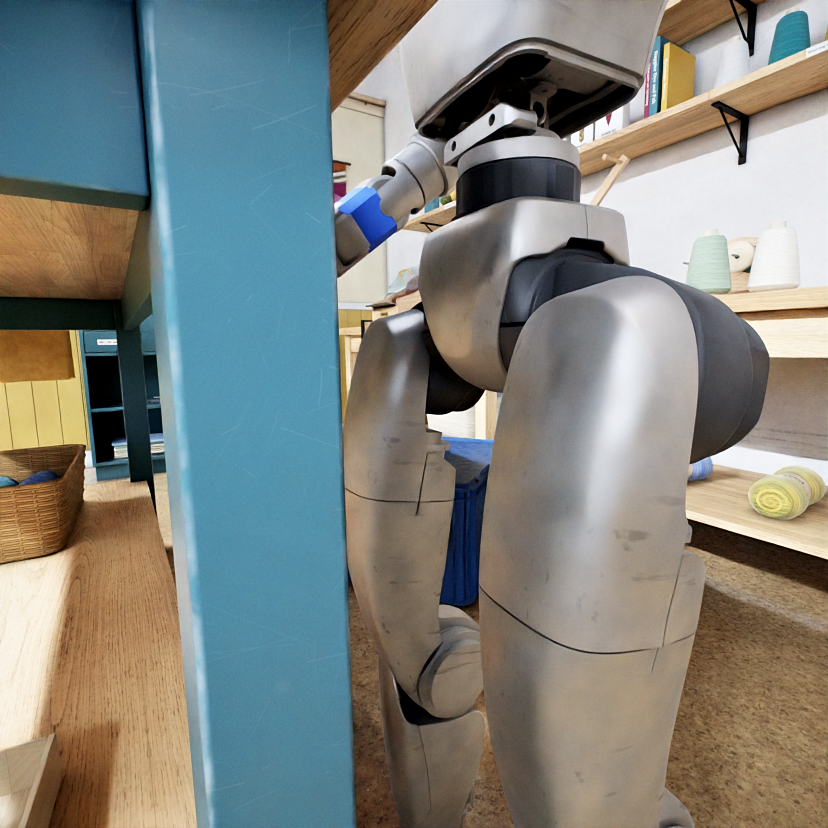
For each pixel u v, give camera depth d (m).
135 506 1.277
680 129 1.662
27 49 0.154
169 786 0.460
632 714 0.218
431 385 0.410
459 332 0.321
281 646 0.200
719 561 1.476
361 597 0.444
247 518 0.187
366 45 0.234
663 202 1.835
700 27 1.632
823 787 0.727
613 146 1.797
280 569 0.196
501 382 0.328
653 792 0.242
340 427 0.205
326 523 0.205
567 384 0.214
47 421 2.627
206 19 0.162
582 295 0.220
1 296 1.311
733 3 1.469
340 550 0.210
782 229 1.094
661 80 1.608
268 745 0.201
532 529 0.217
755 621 1.159
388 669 0.467
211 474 0.178
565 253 0.294
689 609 0.224
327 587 0.208
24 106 0.155
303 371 0.193
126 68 0.168
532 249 0.278
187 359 0.170
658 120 1.592
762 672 0.981
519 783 0.243
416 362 0.402
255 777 0.199
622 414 0.195
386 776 0.757
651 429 0.194
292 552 0.198
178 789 0.457
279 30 0.175
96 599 0.806
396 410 0.398
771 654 1.037
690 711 0.881
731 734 0.828
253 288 0.179
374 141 3.500
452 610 0.502
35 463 1.275
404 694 0.504
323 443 0.201
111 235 0.620
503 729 0.246
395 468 0.405
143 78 0.166
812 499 1.228
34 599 0.808
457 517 1.217
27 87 0.155
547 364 0.227
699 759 0.779
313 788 0.215
